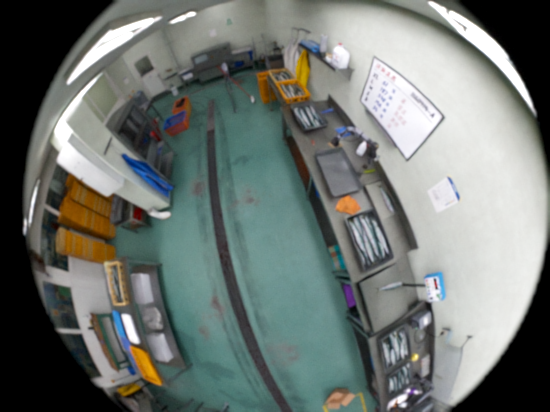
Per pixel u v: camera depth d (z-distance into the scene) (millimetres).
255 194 2550
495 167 346
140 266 1905
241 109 3373
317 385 1364
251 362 1576
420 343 904
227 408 1005
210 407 982
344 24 976
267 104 3400
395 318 1096
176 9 370
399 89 919
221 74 3924
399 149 1226
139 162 1658
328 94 2080
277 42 3074
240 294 2002
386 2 368
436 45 351
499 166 310
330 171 1691
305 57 2071
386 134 1306
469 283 577
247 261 2177
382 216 1489
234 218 2414
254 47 3896
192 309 1879
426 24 277
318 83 2250
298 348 1679
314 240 2267
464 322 495
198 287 2020
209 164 2821
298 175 2655
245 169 2727
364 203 1551
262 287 2041
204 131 3160
